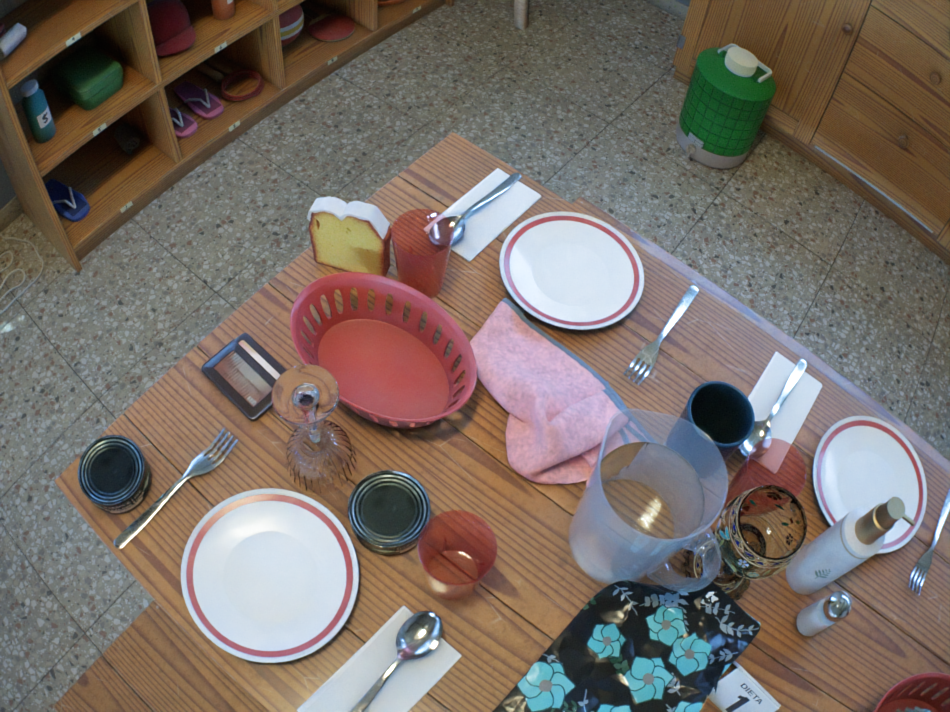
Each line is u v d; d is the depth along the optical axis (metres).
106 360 1.705
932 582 0.783
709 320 0.972
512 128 2.216
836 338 1.899
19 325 1.734
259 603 0.734
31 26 1.407
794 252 2.050
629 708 0.702
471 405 0.882
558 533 0.806
